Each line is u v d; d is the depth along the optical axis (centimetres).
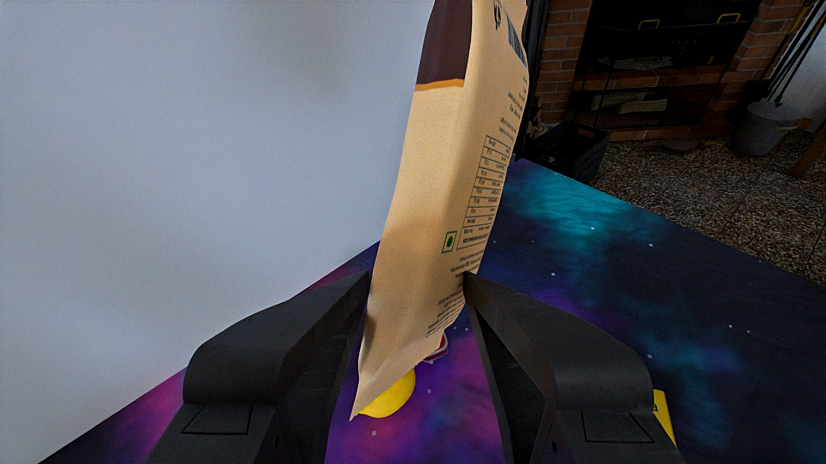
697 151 210.1
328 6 39.2
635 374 6.7
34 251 32.6
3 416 37.8
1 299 32.7
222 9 33.0
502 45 11.4
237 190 42.8
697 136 220.0
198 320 48.3
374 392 13.7
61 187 31.6
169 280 42.7
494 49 11.0
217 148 38.8
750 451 37.7
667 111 234.6
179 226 40.3
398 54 48.6
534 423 9.5
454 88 10.4
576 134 198.1
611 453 6.0
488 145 12.2
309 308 9.6
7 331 34.3
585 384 6.7
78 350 39.6
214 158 39.1
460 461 39.4
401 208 11.5
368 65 46.3
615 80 202.7
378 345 12.2
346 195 55.1
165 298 43.5
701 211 173.2
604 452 6.0
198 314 47.9
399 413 43.6
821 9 187.8
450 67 10.3
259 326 8.3
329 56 42.1
